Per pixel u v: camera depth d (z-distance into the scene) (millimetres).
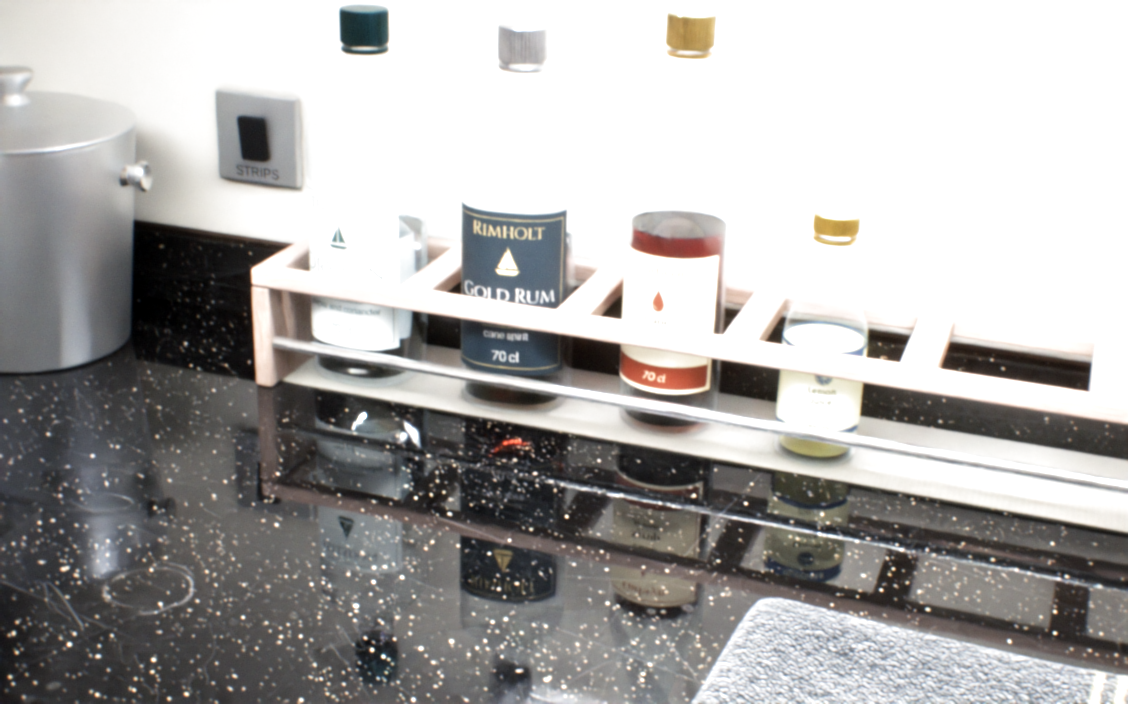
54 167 1104
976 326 1076
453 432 1097
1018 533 988
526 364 1106
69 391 1139
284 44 1206
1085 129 1033
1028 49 1027
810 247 1124
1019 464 993
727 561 943
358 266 1120
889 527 990
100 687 801
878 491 1035
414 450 1069
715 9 1086
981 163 1063
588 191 1166
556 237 1077
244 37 1215
